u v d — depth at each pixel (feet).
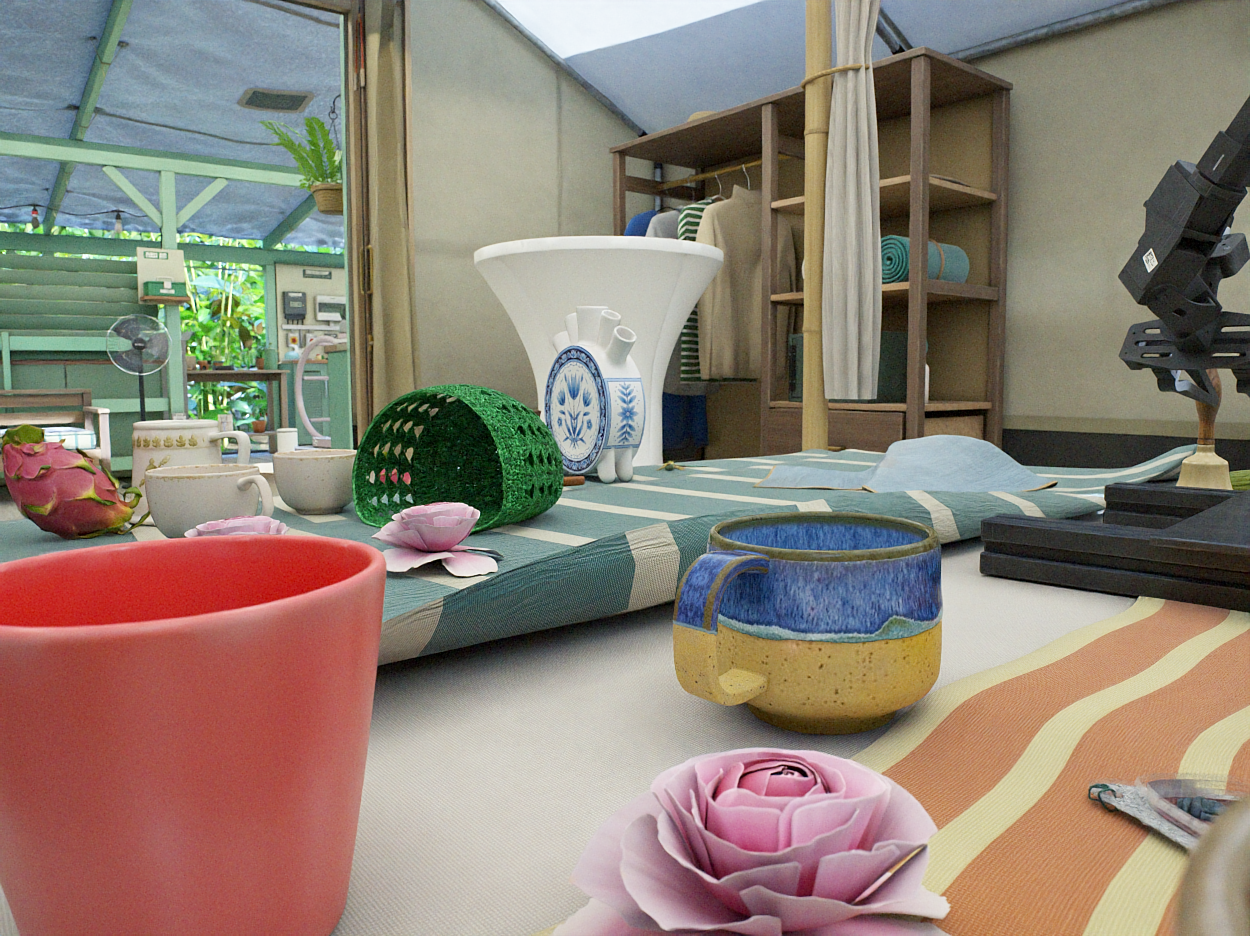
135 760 0.574
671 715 1.246
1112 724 1.163
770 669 1.128
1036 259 9.280
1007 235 9.299
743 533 1.357
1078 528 1.939
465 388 2.775
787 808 0.636
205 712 0.587
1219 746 1.083
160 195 19.890
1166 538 1.712
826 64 5.669
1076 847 0.856
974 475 3.694
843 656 1.095
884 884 0.637
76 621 0.801
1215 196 2.356
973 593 1.928
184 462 2.837
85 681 0.553
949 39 9.709
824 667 1.099
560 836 0.913
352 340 11.041
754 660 1.142
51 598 0.783
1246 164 2.294
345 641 0.672
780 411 9.773
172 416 20.137
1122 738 1.117
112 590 0.831
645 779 1.045
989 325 9.411
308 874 0.678
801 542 1.394
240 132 19.808
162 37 15.685
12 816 0.583
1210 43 7.810
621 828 0.749
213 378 26.731
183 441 2.833
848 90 5.469
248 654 0.598
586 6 11.298
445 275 11.740
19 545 2.491
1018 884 0.795
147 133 19.494
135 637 0.556
